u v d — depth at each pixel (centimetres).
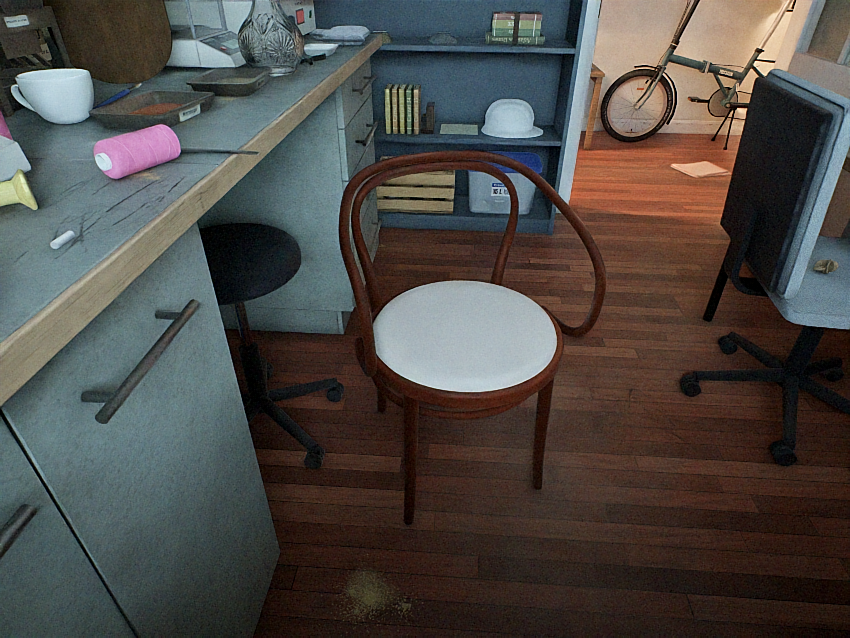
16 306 39.1
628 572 117.7
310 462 138.9
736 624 108.7
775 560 120.4
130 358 55.9
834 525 128.0
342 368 175.3
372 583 115.1
